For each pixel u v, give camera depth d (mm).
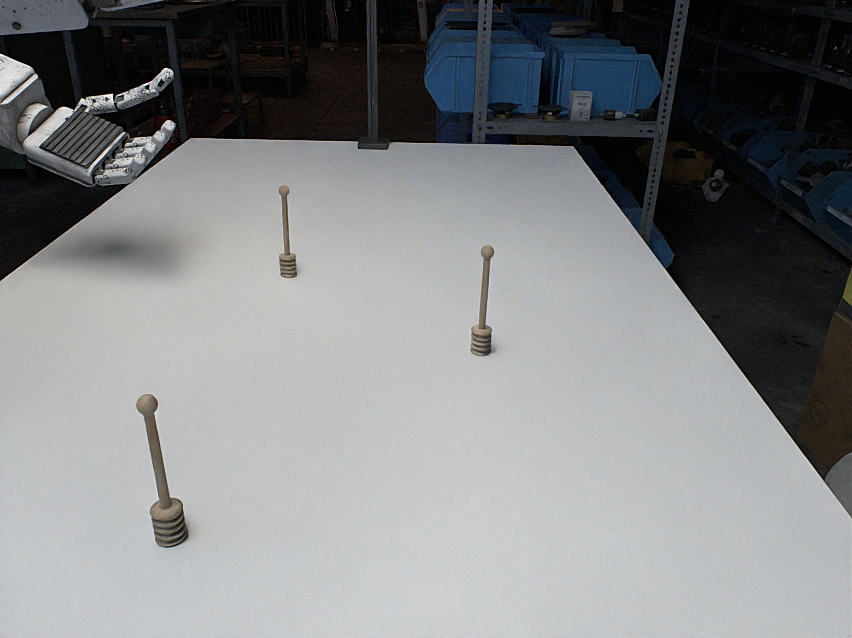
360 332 742
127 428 585
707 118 4381
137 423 592
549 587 445
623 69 2354
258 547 471
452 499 516
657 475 544
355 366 680
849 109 6400
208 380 653
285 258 852
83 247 940
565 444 577
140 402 424
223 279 856
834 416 1778
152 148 777
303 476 536
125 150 827
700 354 714
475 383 657
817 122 3887
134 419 597
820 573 460
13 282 837
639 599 438
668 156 4244
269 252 936
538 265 913
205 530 484
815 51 3206
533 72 2365
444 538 481
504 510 507
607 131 2315
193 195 1149
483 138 2332
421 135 5151
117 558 460
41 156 800
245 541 475
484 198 1164
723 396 645
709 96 4448
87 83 4369
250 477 534
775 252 3190
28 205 3583
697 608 433
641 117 2353
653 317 786
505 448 571
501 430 593
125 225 1018
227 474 536
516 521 497
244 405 618
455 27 3025
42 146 793
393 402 627
